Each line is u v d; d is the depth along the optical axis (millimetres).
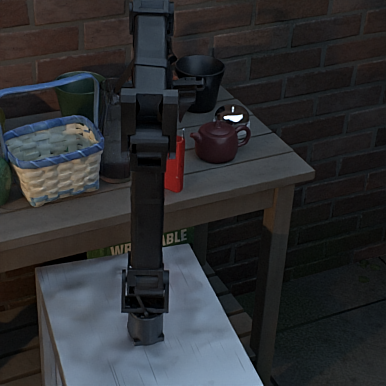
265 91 2260
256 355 2097
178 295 1585
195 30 2067
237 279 2587
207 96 1988
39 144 1722
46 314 1539
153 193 1345
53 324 1504
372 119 2491
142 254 1400
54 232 1600
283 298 2624
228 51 2141
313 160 2471
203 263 2384
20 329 2139
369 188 2638
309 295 2642
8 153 1606
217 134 1803
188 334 1497
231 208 1809
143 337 1459
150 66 1314
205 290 1600
